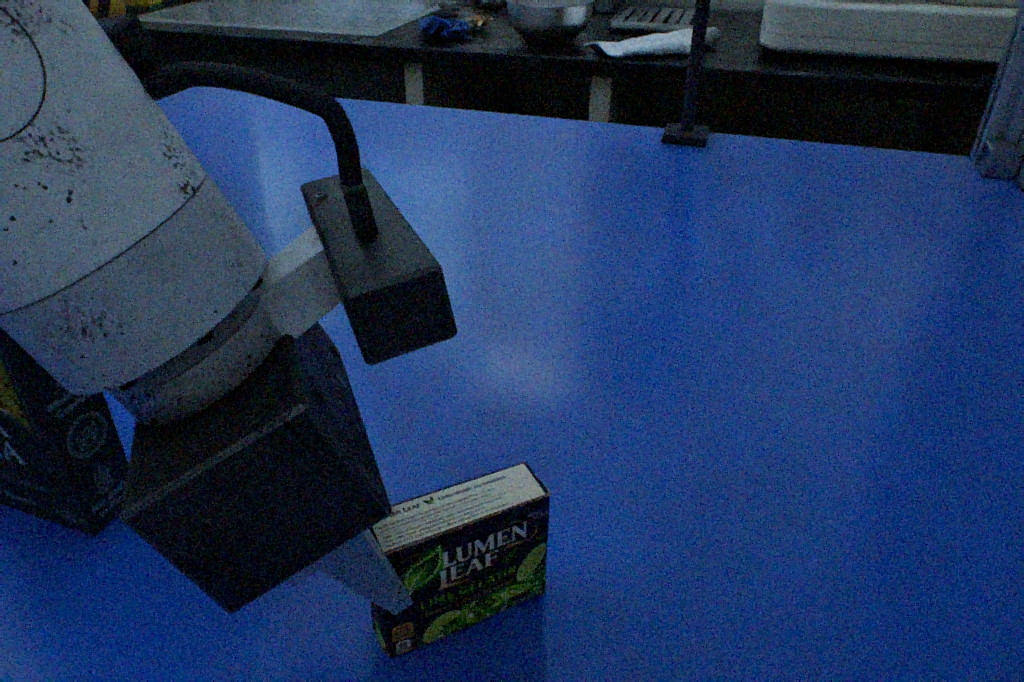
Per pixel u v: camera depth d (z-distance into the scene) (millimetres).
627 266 706
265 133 1053
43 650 360
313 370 265
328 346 331
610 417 513
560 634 368
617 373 558
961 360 573
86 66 203
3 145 189
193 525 228
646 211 819
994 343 594
